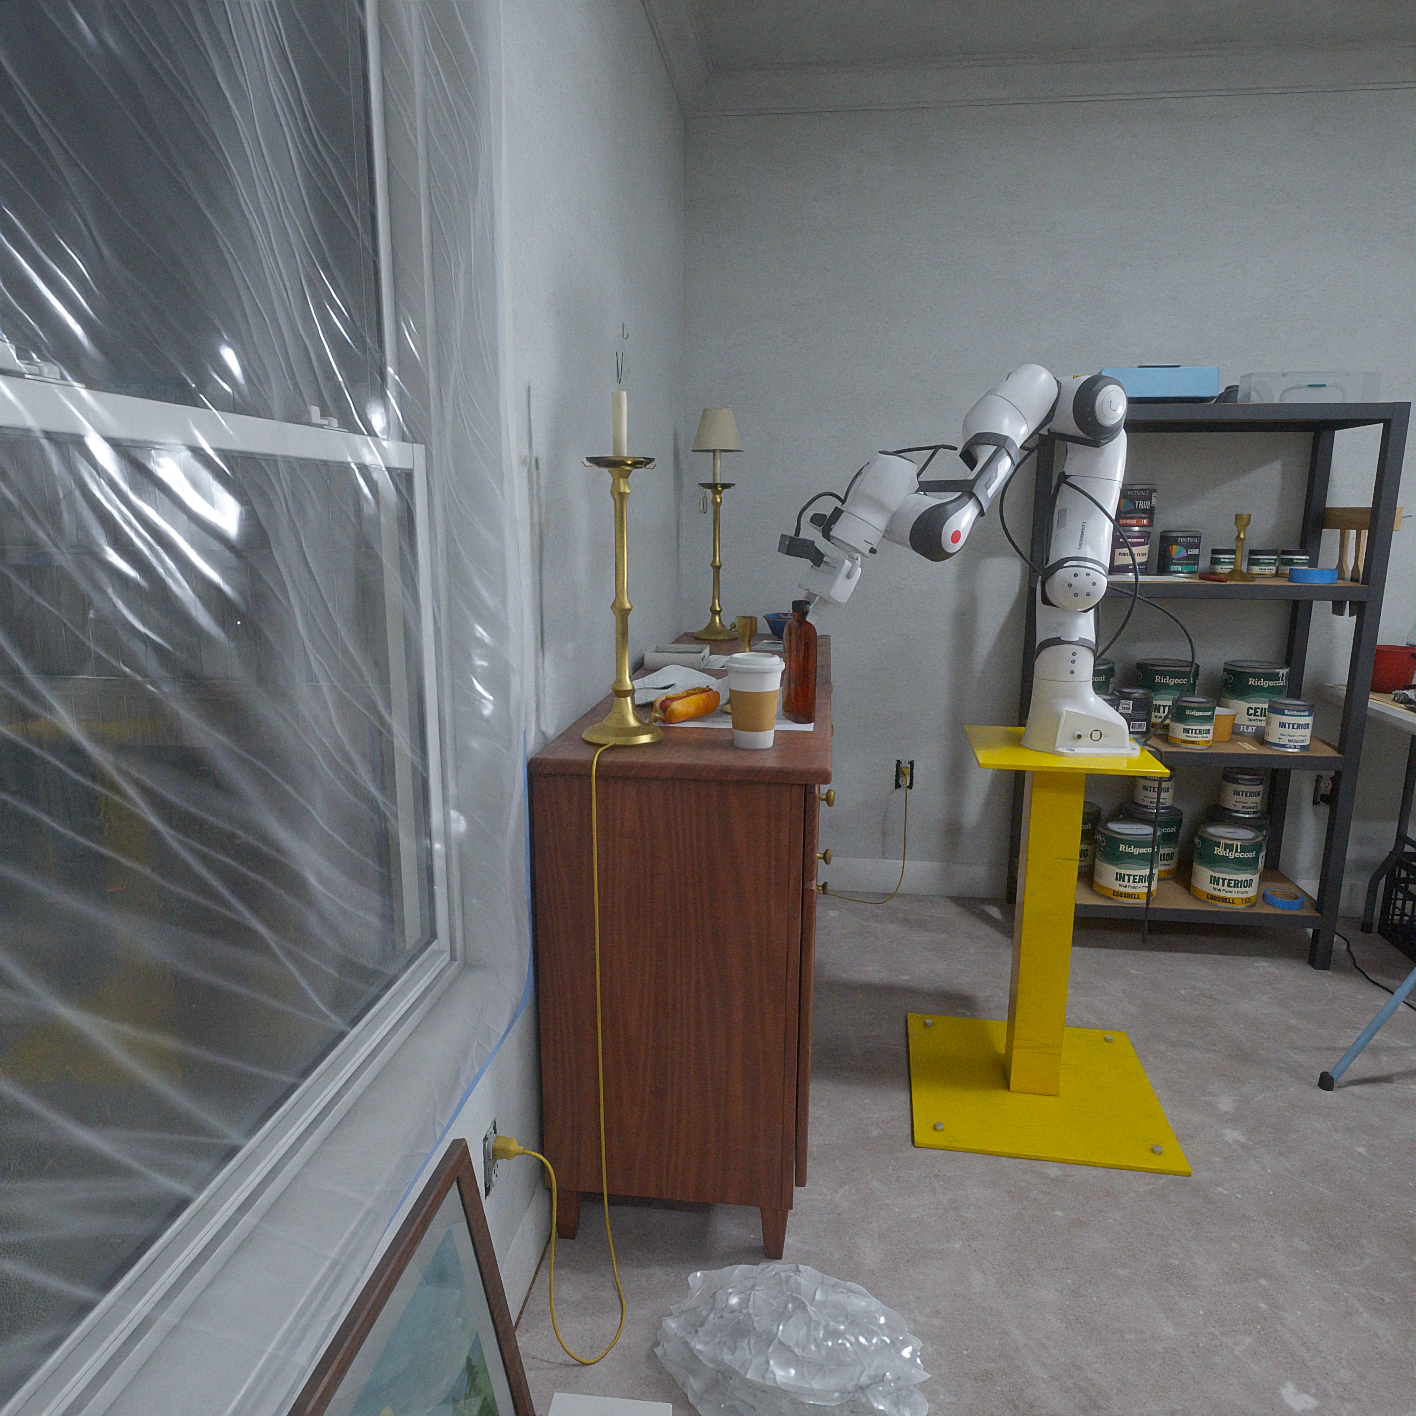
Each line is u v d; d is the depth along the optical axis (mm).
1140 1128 1967
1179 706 2648
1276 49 2559
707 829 1480
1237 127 2677
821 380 2937
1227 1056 2253
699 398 2989
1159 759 2627
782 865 1477
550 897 1533
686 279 2926
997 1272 1607
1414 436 2775
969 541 2978
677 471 2918
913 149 2783
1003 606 3004
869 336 2896
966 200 2793
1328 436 2747
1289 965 2712
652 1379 1405
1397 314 2720
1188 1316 1521
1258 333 2771
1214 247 2741
